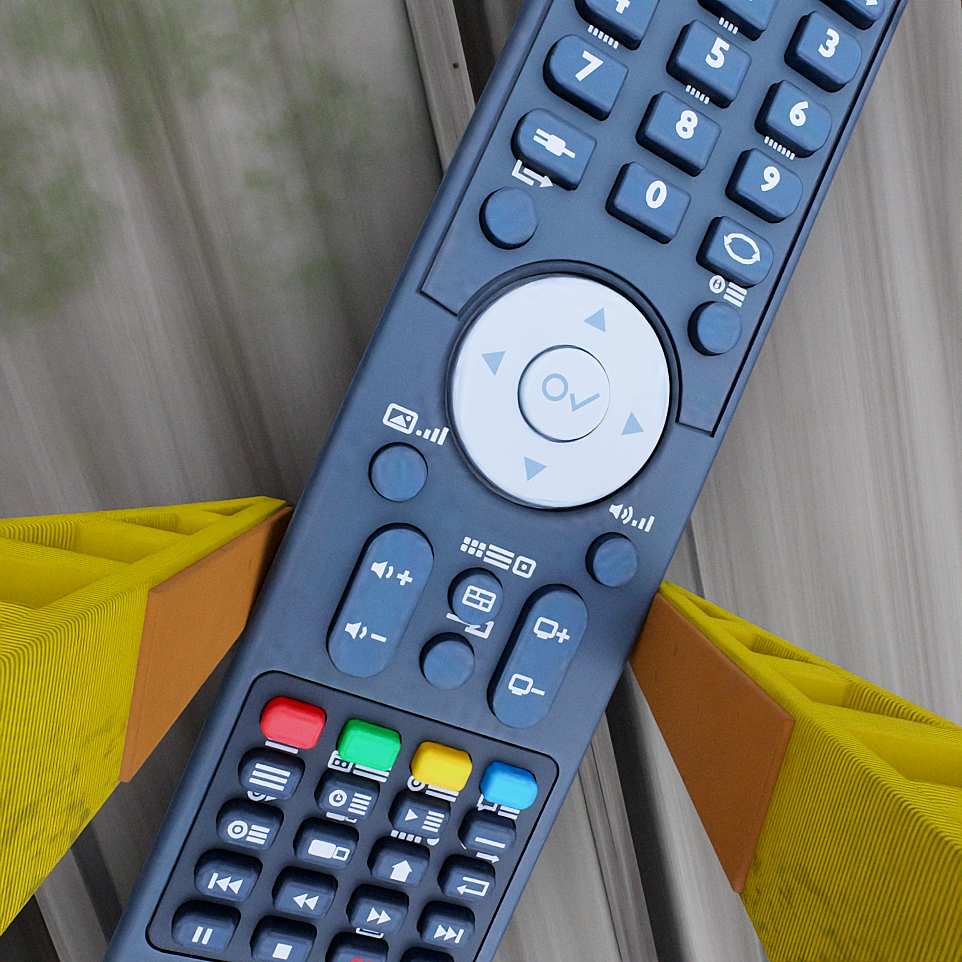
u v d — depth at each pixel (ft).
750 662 0.221
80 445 0.308
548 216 0.275
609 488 0.292
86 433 0.308
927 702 0.441
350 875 0.290
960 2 0.385
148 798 0.335
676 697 0.259
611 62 0.266
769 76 0.289
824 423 0.397
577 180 0.269
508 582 0.290
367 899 0.286
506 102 0.266
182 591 0.190
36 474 0.306
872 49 0.299
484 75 0.359
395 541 0.270
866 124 0.379
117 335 0.306
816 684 0.227
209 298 0.313
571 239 0.278
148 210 0.303
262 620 0.269
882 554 0.418
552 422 0.280
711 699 0.230
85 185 0.296
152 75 0.297
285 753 0.279
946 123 0.391
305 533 0.268
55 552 0.178
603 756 2.338
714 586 0.393
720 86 0.278
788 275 0.303
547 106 0.270
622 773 0.454
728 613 0.289
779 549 0.400
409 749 0.289
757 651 0.264
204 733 0.271
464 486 0.281
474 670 0.292
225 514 0.278
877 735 0.186
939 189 0.395
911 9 0.377
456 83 1.957
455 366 0.272
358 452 0.269
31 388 0.301
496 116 0.268
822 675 0.227
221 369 0.318
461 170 0.265
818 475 0.400
